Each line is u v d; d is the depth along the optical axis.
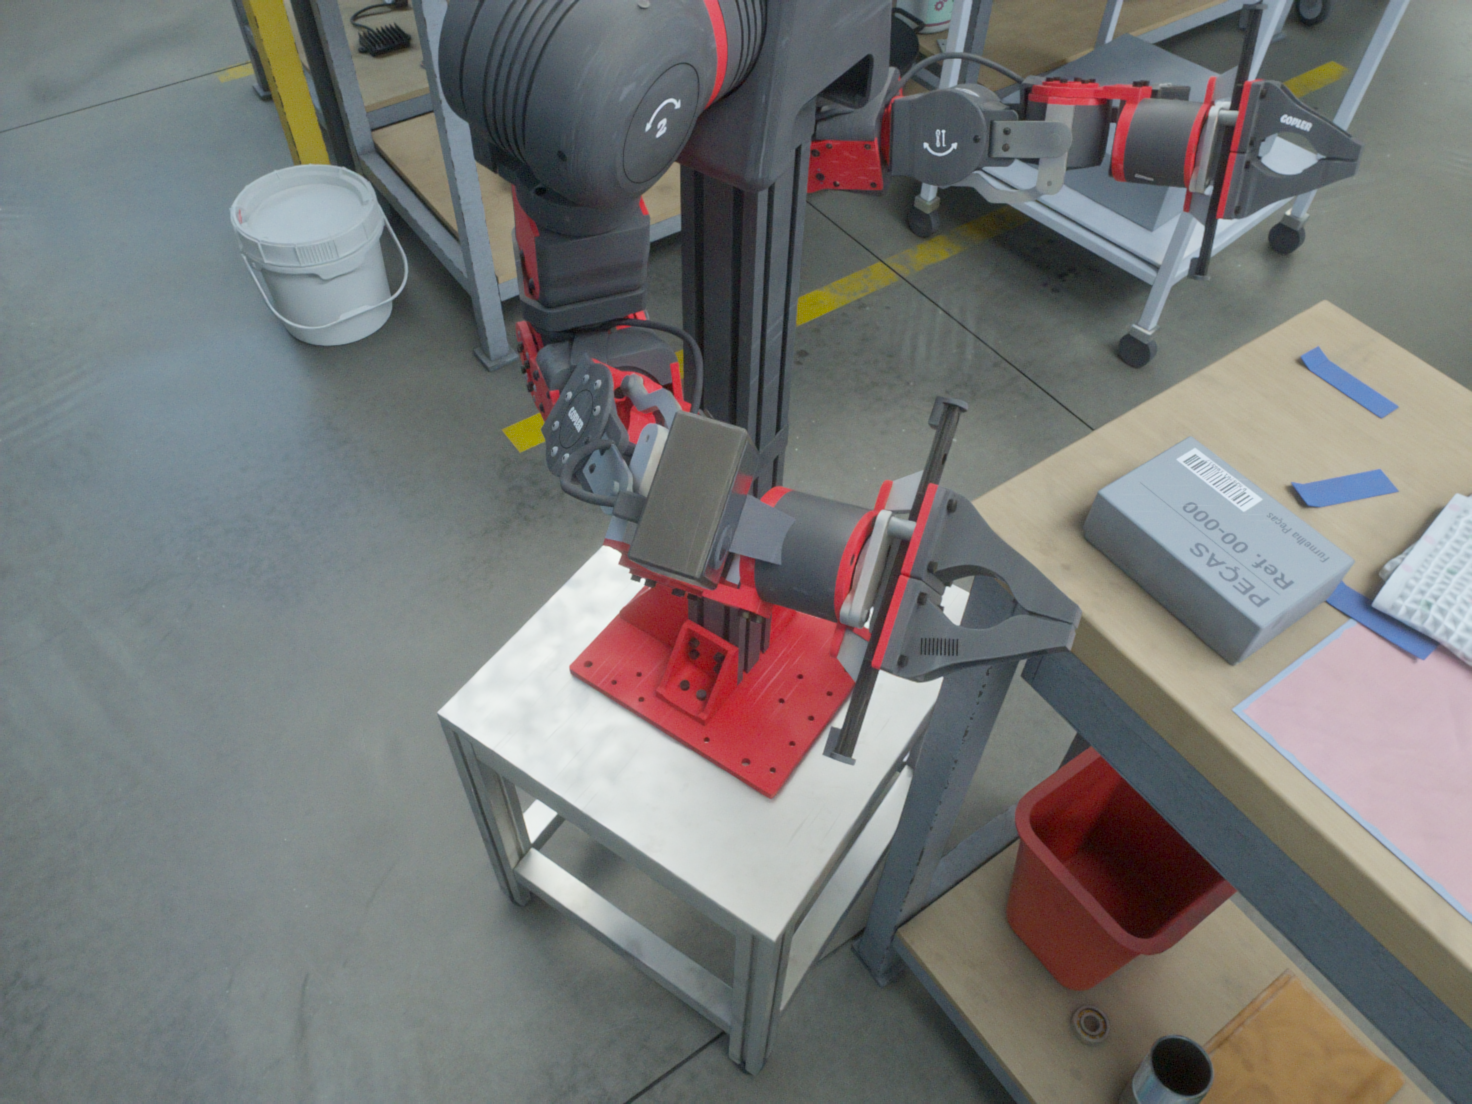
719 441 0.460
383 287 2.159
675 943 1.453
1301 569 0.674
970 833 1.559
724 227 0.722
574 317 0.651
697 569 0.455
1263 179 0.743
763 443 0.885
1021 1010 1.226
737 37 0.554
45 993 1.396
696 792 1.069
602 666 1.143
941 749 0.984
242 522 1.878
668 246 2.379
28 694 1.662
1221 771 0.663
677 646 1.098
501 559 1.842
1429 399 0.838
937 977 1.246
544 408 0.695
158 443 1.987
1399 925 0.599
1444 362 2.204
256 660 1.708
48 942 1.435
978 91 0.847
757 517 0.507
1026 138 0.786
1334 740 0.652
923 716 1.127
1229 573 0.671
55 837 1.524
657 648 1.158
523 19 0.491
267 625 1.749
